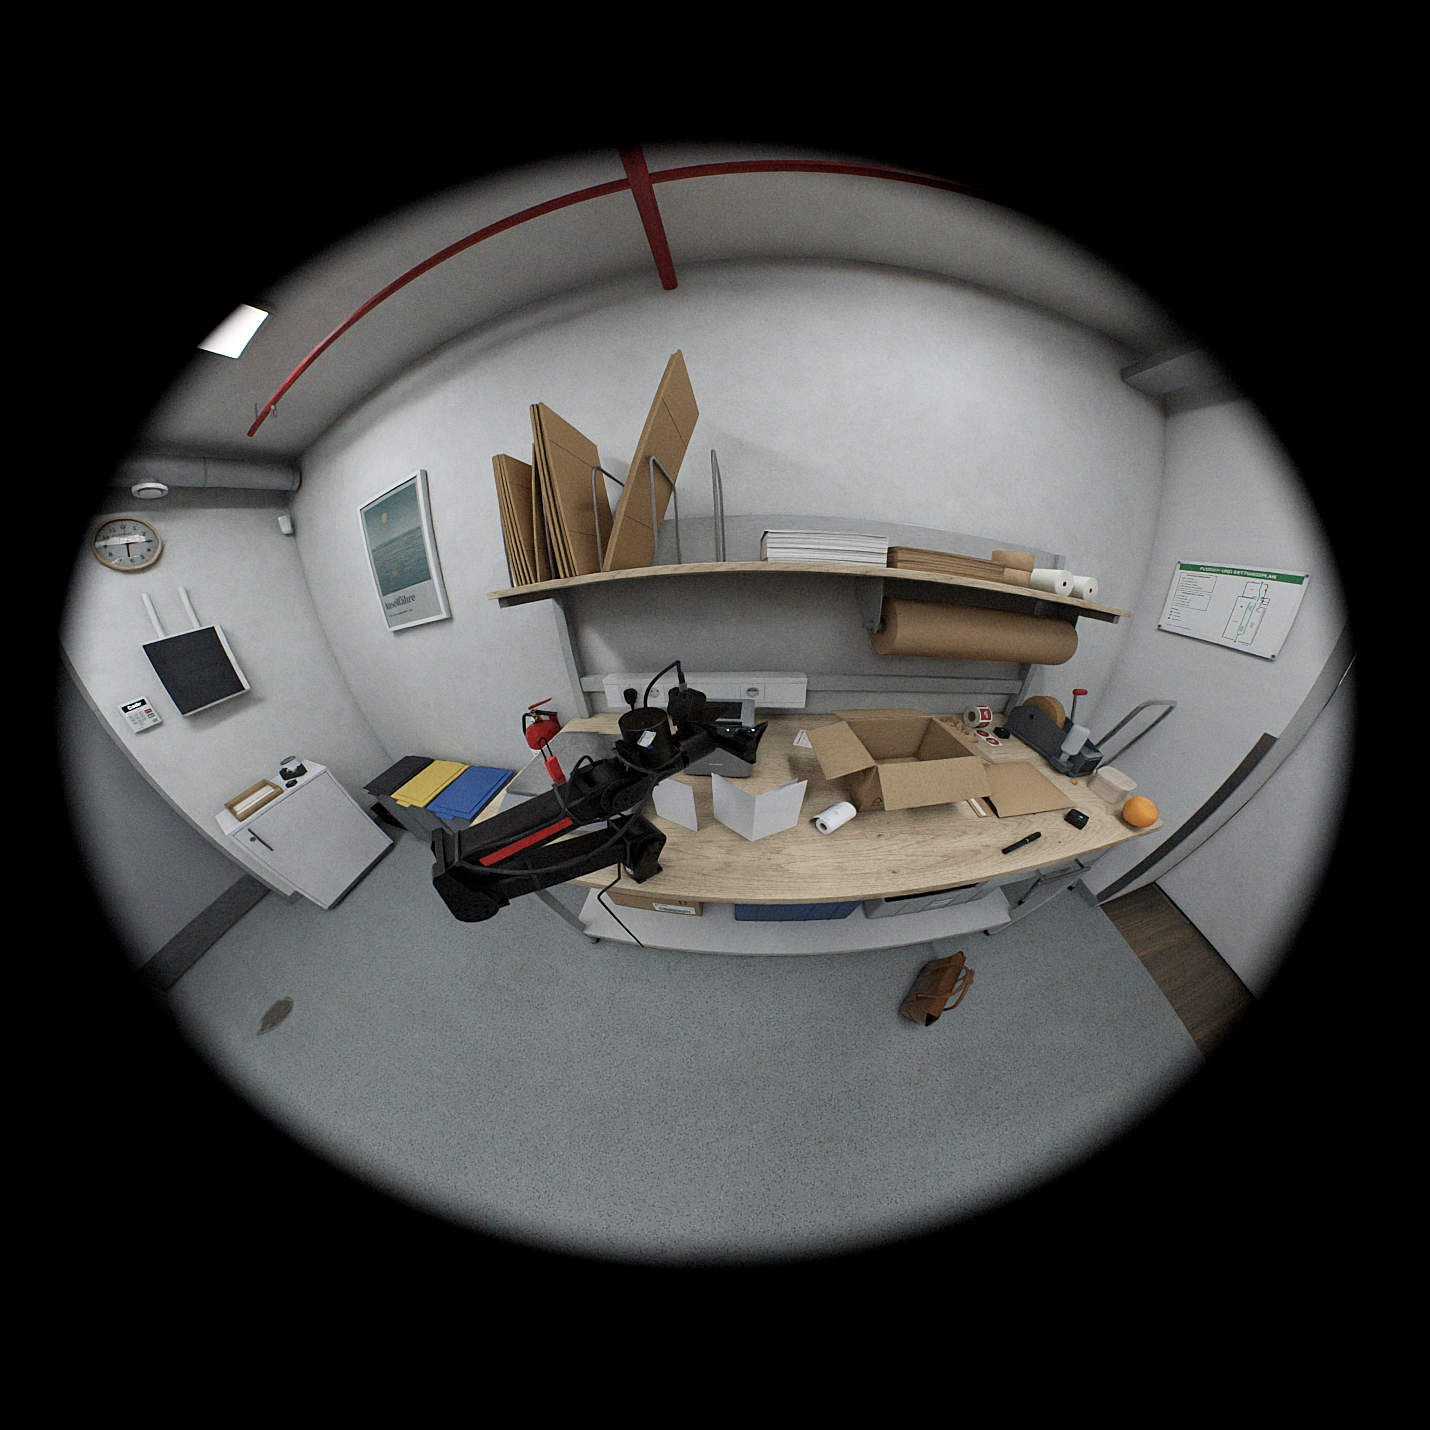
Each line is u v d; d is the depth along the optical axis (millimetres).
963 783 465
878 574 492
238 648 602
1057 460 434
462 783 1193
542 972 775
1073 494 474
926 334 322
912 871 416
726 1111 344
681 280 305
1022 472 496
